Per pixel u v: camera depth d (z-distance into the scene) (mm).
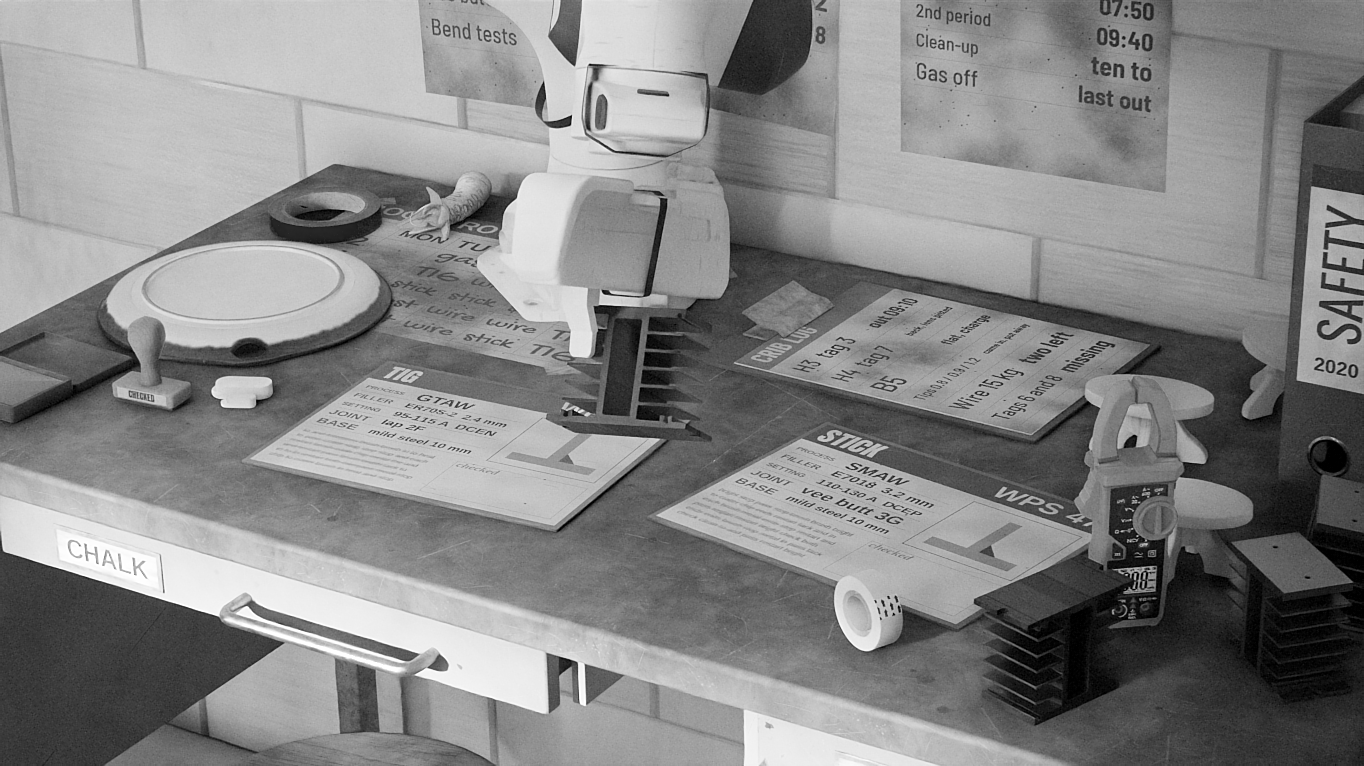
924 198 2846
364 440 2597
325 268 2888
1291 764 2086
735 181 2957
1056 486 2470
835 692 2197
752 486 2488
